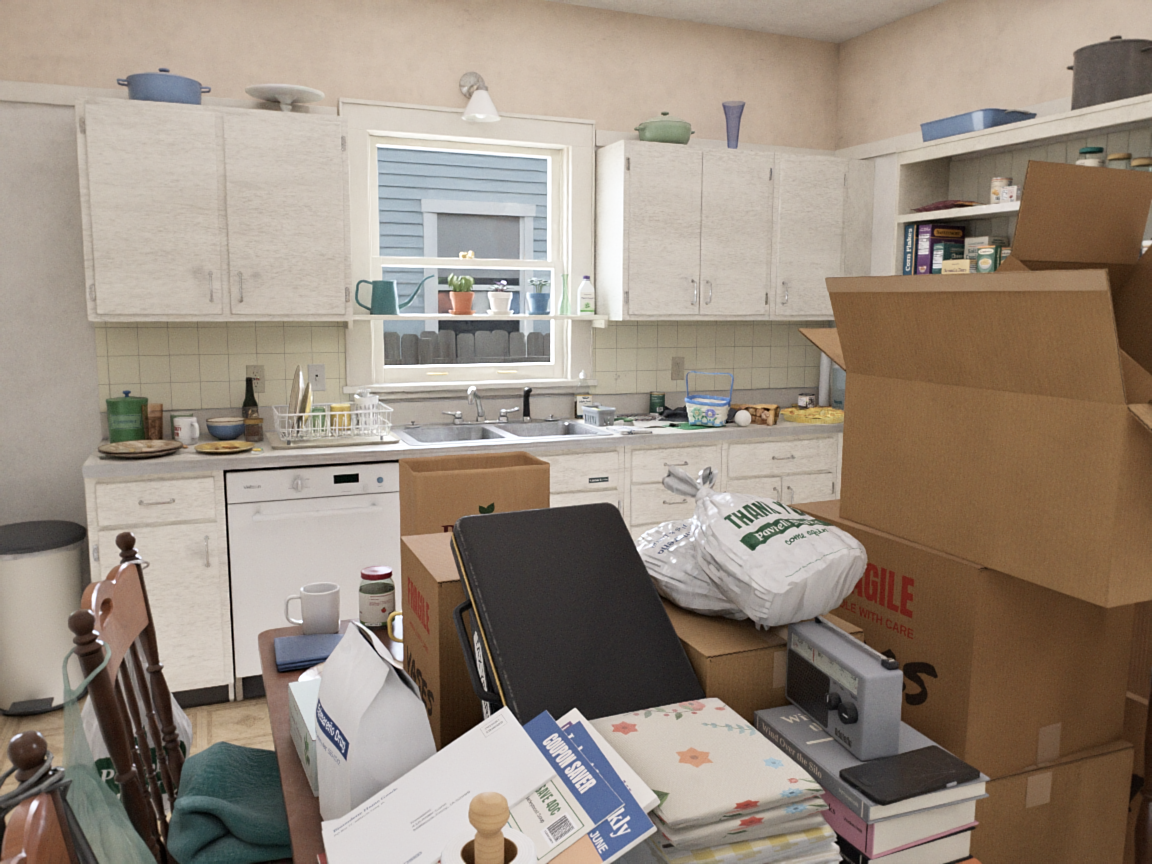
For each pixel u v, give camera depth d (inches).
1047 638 52.04
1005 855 52.62
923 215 144.16
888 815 37.59
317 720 46.69
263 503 123.49
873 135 170.12
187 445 130.46
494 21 151.13
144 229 123.65
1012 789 52.13
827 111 178.71
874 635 56.49
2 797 34.85
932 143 141.44
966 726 50.17
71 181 130.44
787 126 175.60
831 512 61.79
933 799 38.33
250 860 58.50
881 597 55.80
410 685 44.14
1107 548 42.31
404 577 59.64
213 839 59.08
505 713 41.09
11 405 131.09
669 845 32.29
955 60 150.87
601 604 46.62
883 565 55.53
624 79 161.38
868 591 56.83
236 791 64.68
